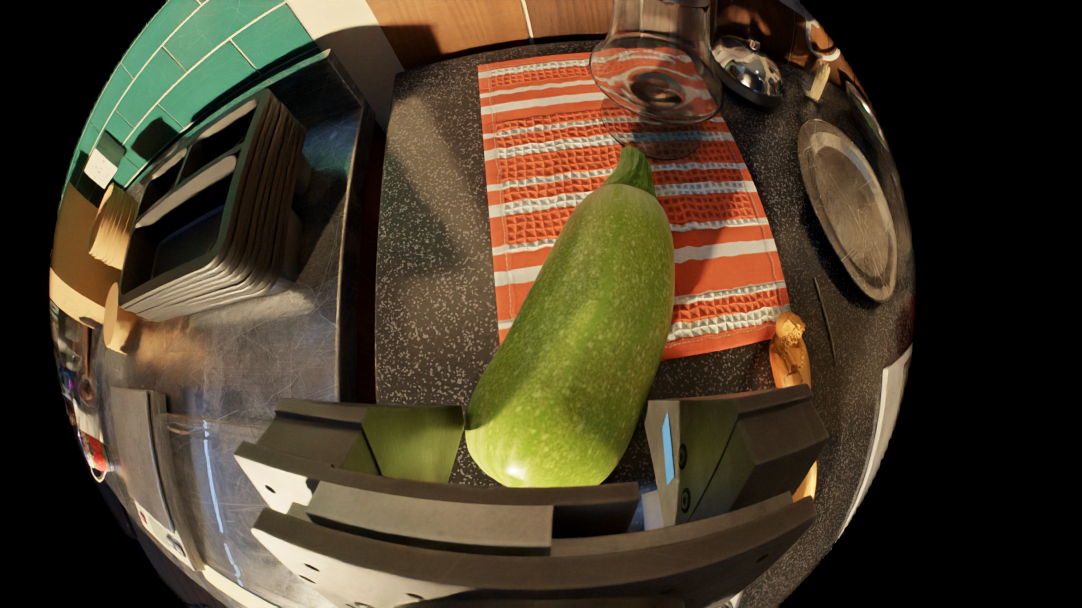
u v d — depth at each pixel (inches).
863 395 5.72
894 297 5.78
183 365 12.20
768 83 7.91
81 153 7.86
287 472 2.40
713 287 8.01
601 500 2.03
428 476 4.58
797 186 8.13
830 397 6.30
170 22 5.79
